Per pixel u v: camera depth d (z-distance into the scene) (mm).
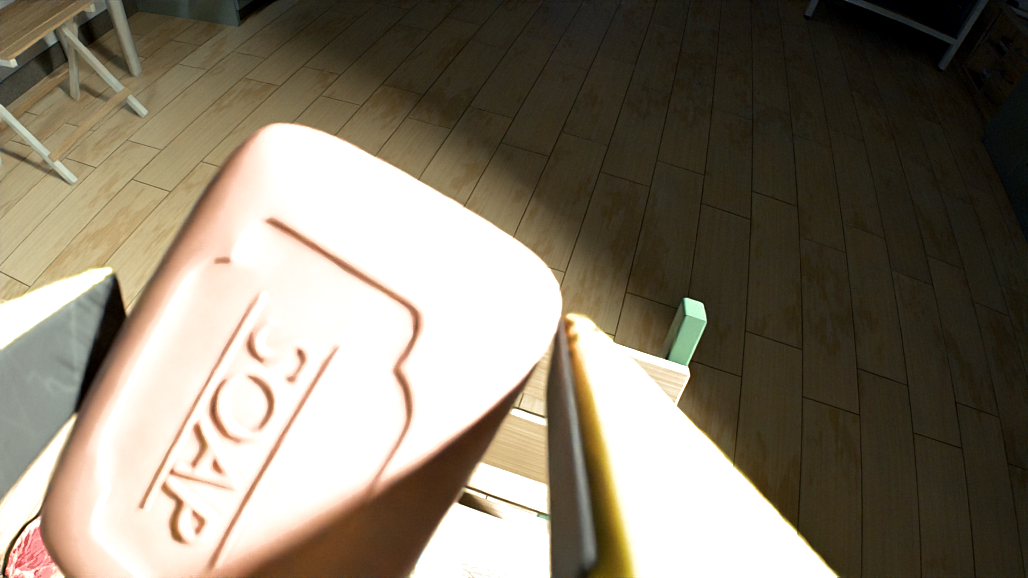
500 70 2105
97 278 90
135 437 77
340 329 78
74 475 77
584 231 1622
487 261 81
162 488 76
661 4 2683
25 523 338
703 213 1730
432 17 2326
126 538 75
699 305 458
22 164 1574
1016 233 1933
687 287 1536
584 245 1588
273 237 80
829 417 1329
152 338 79
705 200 1769
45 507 79
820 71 2480
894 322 1548
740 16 2738
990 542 1147
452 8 2397
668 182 1801
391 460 76
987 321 1604
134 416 78
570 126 1927
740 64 2387
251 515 75
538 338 83
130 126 1724
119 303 95
